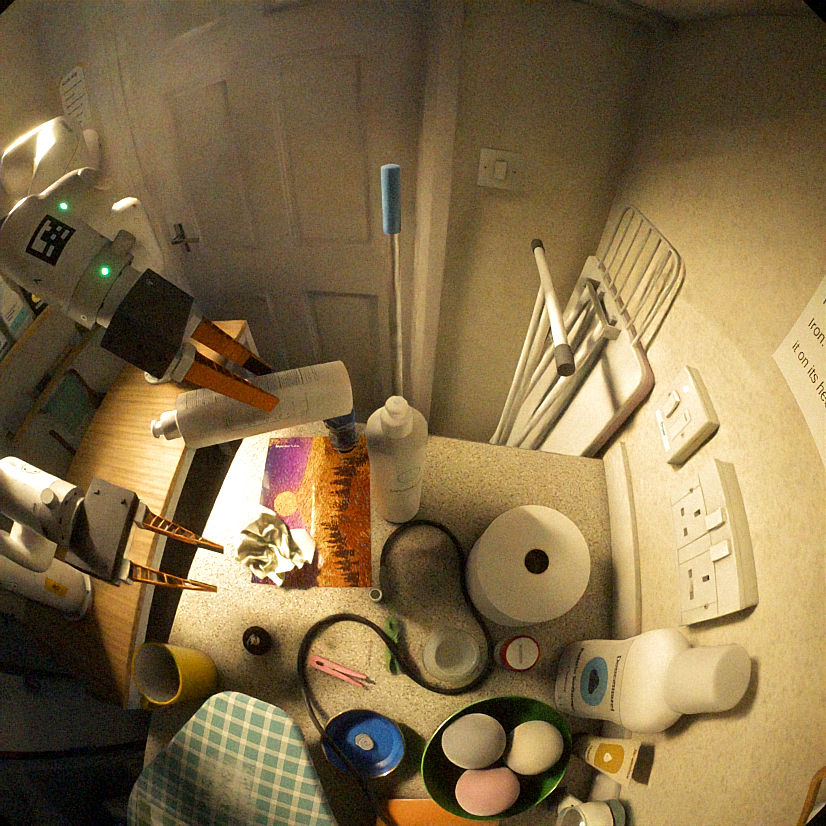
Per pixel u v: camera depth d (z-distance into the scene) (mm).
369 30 385
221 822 140
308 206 756
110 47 260
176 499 567
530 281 759
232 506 473
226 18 322
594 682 253
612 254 569
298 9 333
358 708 316
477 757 219
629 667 209
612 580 410
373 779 254
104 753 363
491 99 447
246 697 253
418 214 708
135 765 390
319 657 347
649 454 408
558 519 396
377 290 940
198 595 386
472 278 788
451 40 352
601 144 460
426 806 217
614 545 432
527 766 208
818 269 118
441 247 723
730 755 89
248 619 376
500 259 732
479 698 325
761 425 203
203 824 130
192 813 137
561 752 218
